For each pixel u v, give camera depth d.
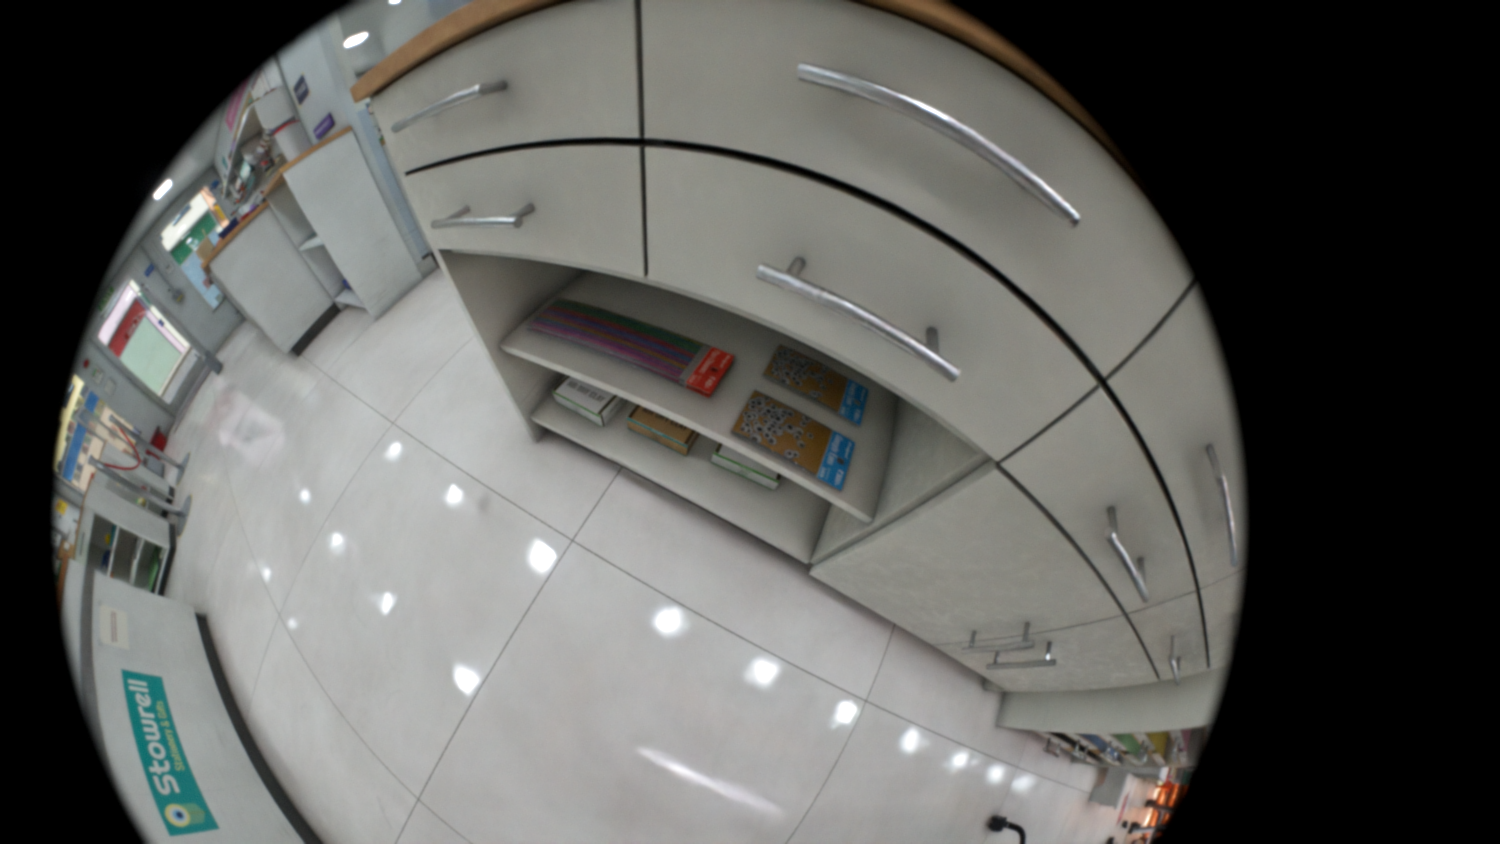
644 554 0.766
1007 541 0.256
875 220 0.131
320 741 0.575
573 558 0.765
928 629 0.541
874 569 0.490
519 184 0.213
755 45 0.057
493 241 0.296
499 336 0.557
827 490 0.454
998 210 0.070
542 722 0.641
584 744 0.626
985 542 0.284
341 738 0.588
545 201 0.226
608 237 0.245
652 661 0.687
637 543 0.775
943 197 0.090
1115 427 0.088
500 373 0.616
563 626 0.713
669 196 0.187
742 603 0.725
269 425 0.994
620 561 0.761
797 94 0.080
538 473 0.840
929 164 0.078
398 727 0.618
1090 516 0.148
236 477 0.904
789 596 0.727
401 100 0.107
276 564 0.757
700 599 0.730
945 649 0.564
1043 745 0.494
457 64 0.080
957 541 0.317
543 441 0.872
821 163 0.117
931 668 0.647
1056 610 0.252
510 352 0.576
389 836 0.499
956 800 0.501
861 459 0.471
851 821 0.530
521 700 0.657
